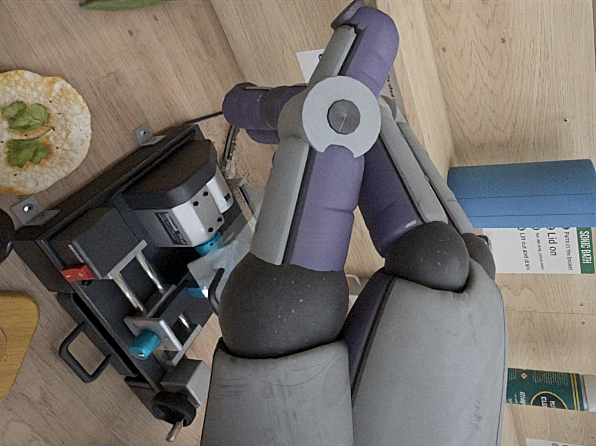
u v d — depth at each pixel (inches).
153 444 20.80
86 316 17.63
